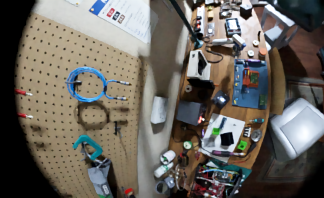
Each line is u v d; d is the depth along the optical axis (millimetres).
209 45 574
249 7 376
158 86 460
